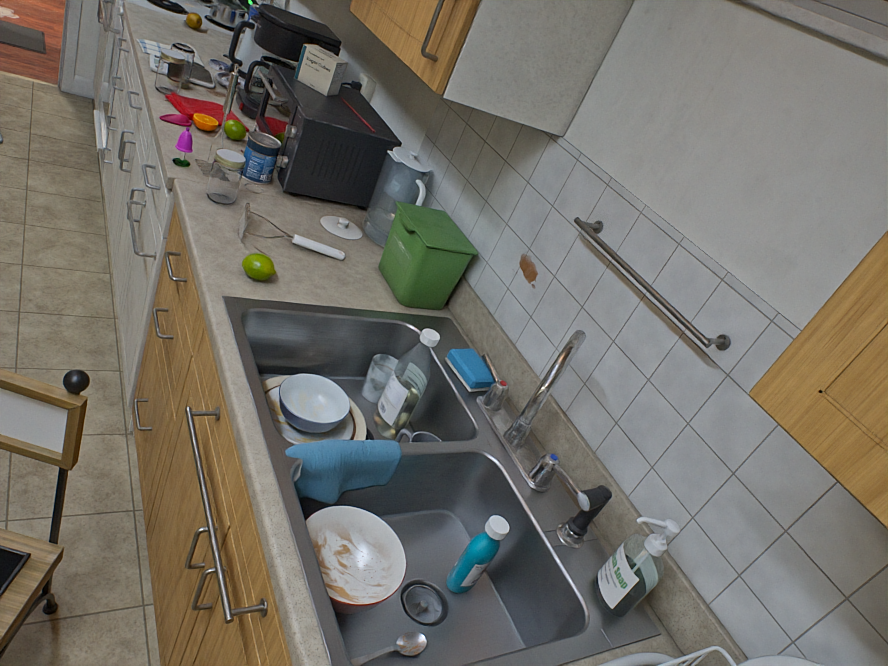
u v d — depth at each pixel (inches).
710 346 41.02
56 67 160.54
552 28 46.92
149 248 72.97
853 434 22.22
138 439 73.74
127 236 88.23
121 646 61.65
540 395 39.78
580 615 40.64
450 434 53.88
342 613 41.30
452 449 47.51
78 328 92.58
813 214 36.49
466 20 43.98
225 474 44.42
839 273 35.15
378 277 64.32
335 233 67.90
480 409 53.00
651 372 44.66
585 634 38.75
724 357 40.17
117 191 100.38
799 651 35.41
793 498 36.17
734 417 39.38
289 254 60.79
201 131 75.16
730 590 38.93
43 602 61.94
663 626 42.11
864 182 34.38
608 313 48.20
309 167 69.00
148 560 69.47
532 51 47.44
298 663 31.02
